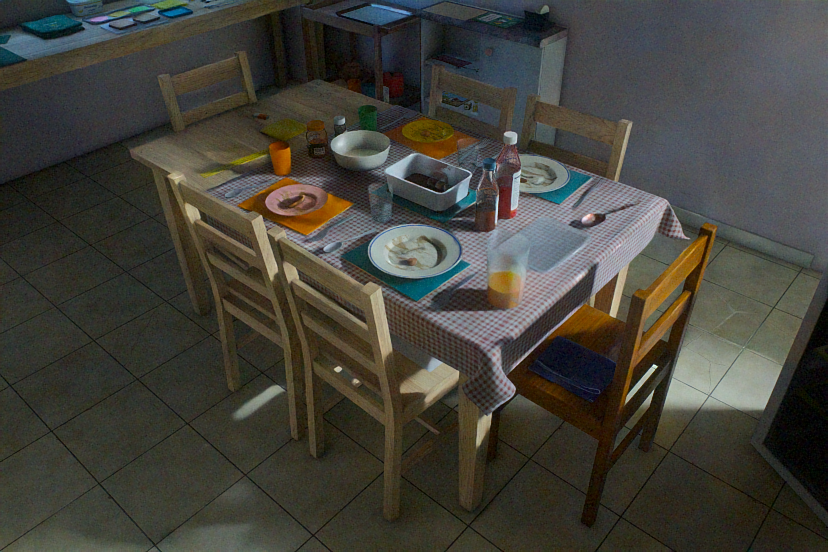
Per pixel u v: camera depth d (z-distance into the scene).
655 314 2.843
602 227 2.003
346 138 2.346
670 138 3.248
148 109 4.283
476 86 2.567
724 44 2.892
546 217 2.051
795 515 2.084
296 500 2.146
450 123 2.718
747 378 2.544
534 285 1.785
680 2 2.933
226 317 2.333
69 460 2.280
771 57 2.795
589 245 1.928
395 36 4.126
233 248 1.986
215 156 2.397
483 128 2.611
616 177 2.320
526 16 3.312
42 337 2.774
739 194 3.148
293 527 2.070
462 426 1.896
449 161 2.346
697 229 3.351
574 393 1.879
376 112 2.470
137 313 2.888
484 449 1.959
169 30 3.622
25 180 3.829
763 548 1.998
